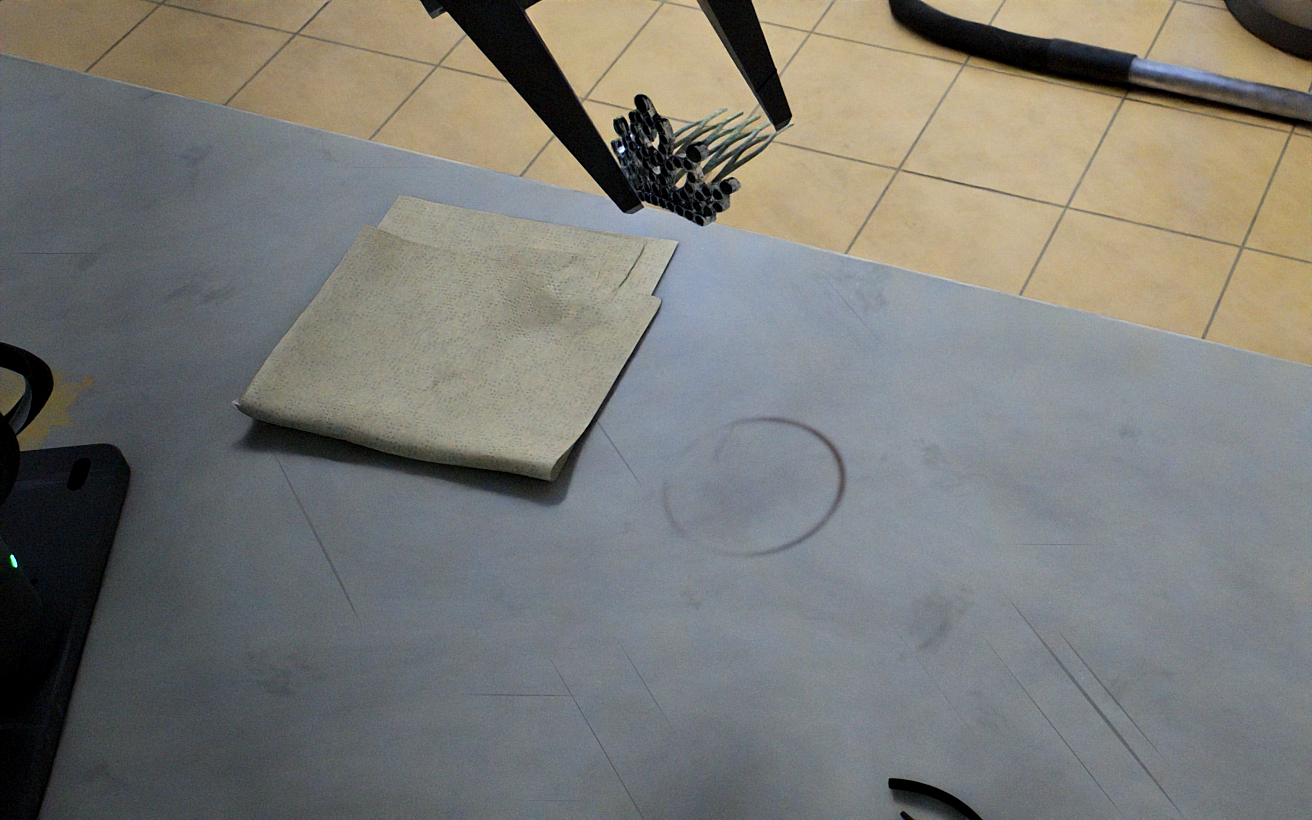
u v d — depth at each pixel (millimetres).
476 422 772
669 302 825
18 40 2453
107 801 665
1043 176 2232
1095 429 771
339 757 675
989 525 739
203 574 731
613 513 747
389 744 678
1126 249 2145
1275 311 2074
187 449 775
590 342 805
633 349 807
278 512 751
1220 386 785
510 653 704
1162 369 792
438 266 837
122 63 2416
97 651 708
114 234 863
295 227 863
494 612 716
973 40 2370
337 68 2399
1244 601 712
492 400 782
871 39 2415
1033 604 713
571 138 608
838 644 703
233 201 876
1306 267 2119
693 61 2393
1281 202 2192
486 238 852
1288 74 2349
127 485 762
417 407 778
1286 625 704
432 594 723
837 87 2351
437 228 857
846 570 726
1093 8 2448
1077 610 711
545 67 592
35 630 690
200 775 672
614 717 684
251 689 695
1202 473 754
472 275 833
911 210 2197
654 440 772
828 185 2230
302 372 789
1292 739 671
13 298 836
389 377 792
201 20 2473
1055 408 779
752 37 616
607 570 728
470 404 781
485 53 582
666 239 852
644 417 781
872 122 2305
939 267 2133
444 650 705
